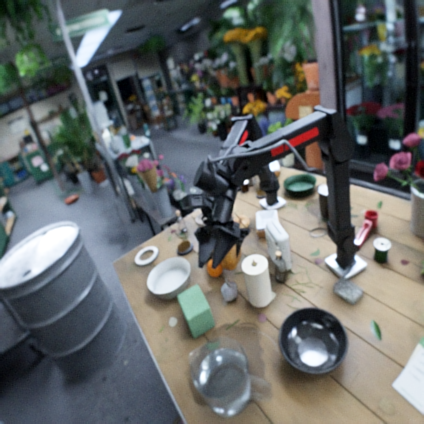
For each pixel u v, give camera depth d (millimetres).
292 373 584
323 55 2473
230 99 5781
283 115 4009
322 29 2358
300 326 658
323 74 2565
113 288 2486
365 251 826
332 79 2504
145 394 1536
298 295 765
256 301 750
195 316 707
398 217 908
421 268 700
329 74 2508
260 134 934
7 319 1998
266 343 667
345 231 702
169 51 9825
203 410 567
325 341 614
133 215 3552
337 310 685
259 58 4540
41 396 1648
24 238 4179
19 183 8496
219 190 604
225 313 783
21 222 4928
